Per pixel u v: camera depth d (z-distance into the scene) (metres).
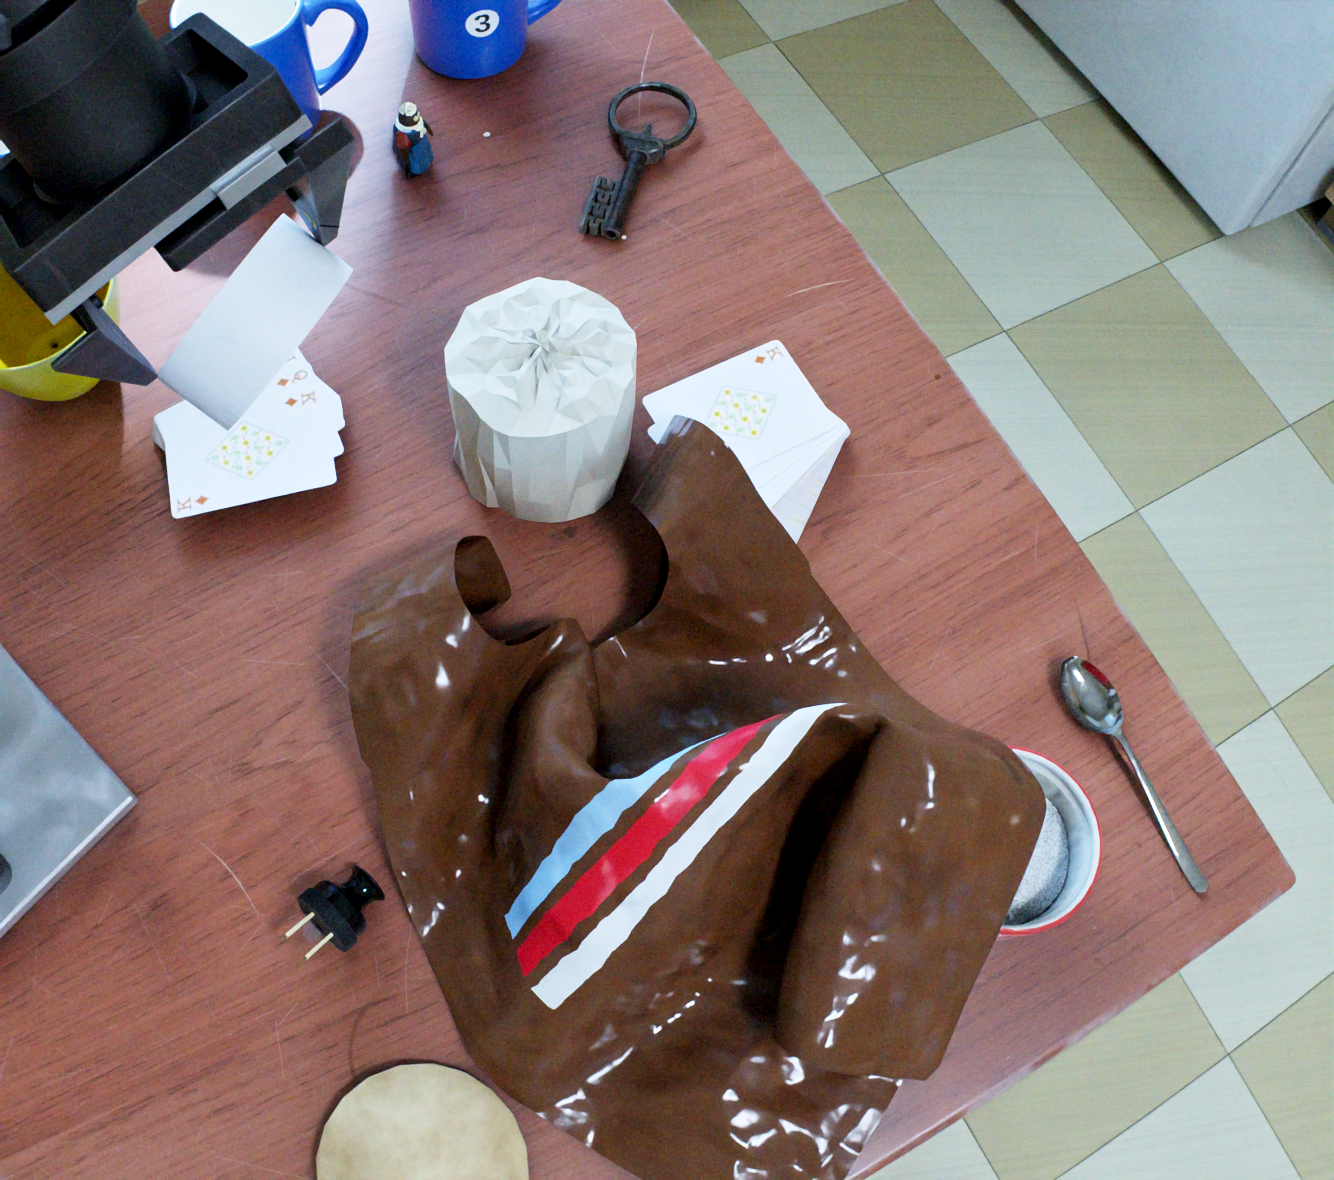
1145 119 1.714
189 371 0.438
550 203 0.730
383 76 0.765
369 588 0.579
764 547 0.607
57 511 0.632
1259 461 1.582
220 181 0.354
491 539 0.641
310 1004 0.544
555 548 0.641
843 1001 0.502
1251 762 1.412
